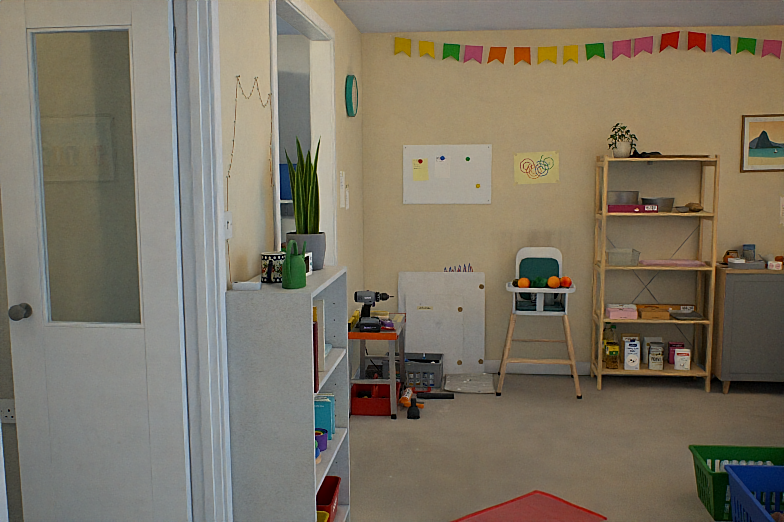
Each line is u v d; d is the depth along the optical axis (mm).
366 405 4510
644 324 5298
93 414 2385
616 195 4970
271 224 2978
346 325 3026
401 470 3701
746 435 4142
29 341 2378
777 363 4796
